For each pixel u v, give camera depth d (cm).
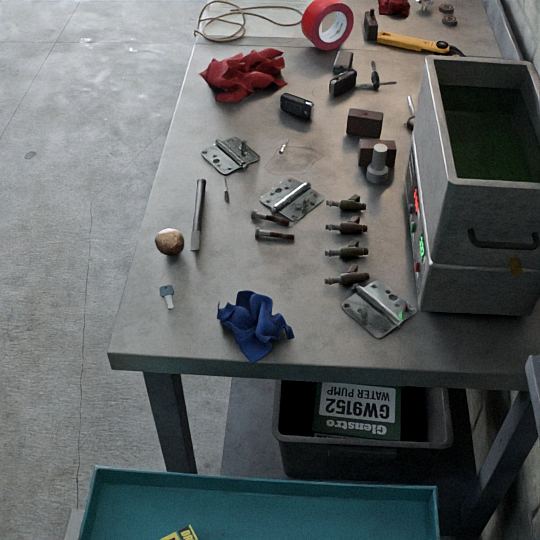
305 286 112.2
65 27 354.1
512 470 129.3
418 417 167.7
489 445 171.5
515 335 105.5
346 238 119.9
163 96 307.9
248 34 169.2
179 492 94.0
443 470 160.5
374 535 89.9
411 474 153.9
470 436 166.7
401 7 176.8
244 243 118.9
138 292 111.1
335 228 120.0
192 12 364.6
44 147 282.1
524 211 90.7
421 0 176.7
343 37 163.8
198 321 107.1
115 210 255.5
